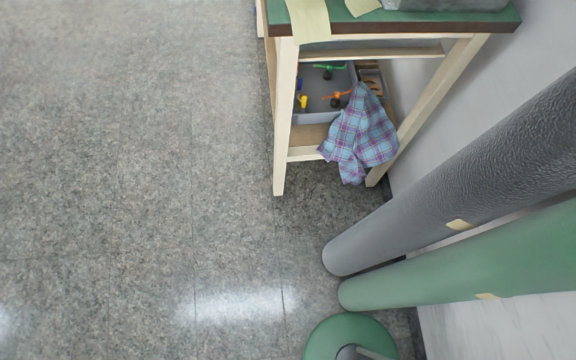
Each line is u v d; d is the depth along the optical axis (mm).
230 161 1401
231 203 1331
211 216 1306
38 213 1265
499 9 553
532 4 558
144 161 1379
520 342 649
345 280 1207
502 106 662
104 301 1157
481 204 532
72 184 1321
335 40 659
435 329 1011
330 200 1358
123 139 1413
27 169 1334
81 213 1277
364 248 923
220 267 1233
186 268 1223
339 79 1146
